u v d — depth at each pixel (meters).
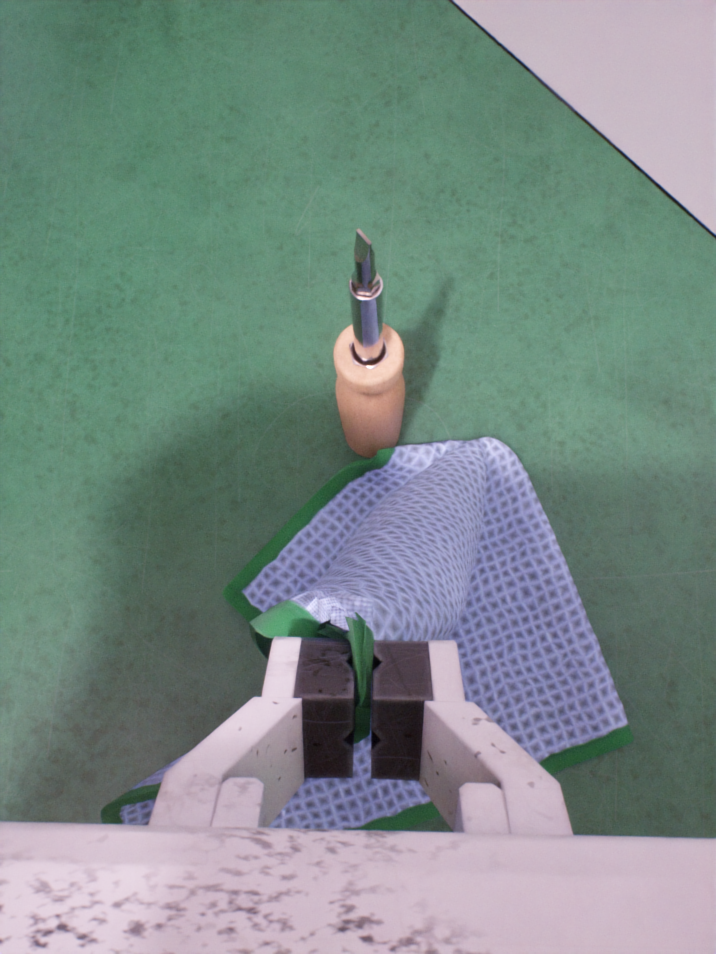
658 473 0.385
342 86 0.449
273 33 0.459
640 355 0.402
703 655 0.363
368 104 0.445
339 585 0.170
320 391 0.401
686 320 0.406
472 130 0.439
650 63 0.376
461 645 0.362
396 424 0.346
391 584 0.181
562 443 0.391
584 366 0.401
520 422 0.394
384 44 0.455
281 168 0.436
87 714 0.363
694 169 0.398
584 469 0.387
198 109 0.447
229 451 0.394
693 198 0.412
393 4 0.462
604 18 0.380
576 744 0.348
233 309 0.414
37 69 0.457
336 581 0.182
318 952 0.075
